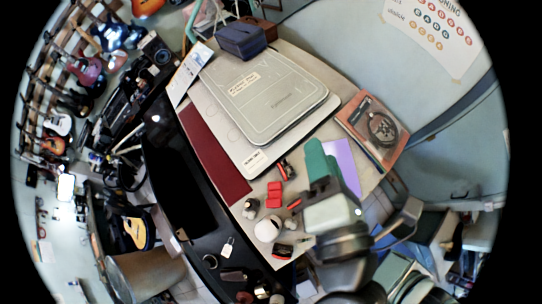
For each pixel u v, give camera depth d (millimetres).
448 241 284
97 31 416
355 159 489
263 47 591
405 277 189
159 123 784
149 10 693
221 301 567
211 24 937
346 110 503
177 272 1216
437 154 412
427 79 296
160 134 755
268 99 530
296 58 671
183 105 750
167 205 490
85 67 547
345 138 507
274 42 742
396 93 521
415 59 297
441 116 305
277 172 543
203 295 1252
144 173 1916
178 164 666
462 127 199
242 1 1078
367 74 624
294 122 505
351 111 498
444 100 256
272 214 506
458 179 279
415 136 531
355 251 98
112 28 526
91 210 1058
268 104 525
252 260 484
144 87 1228
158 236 1589
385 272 283
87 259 726
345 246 105
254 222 512
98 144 1093
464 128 187
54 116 440
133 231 1042
